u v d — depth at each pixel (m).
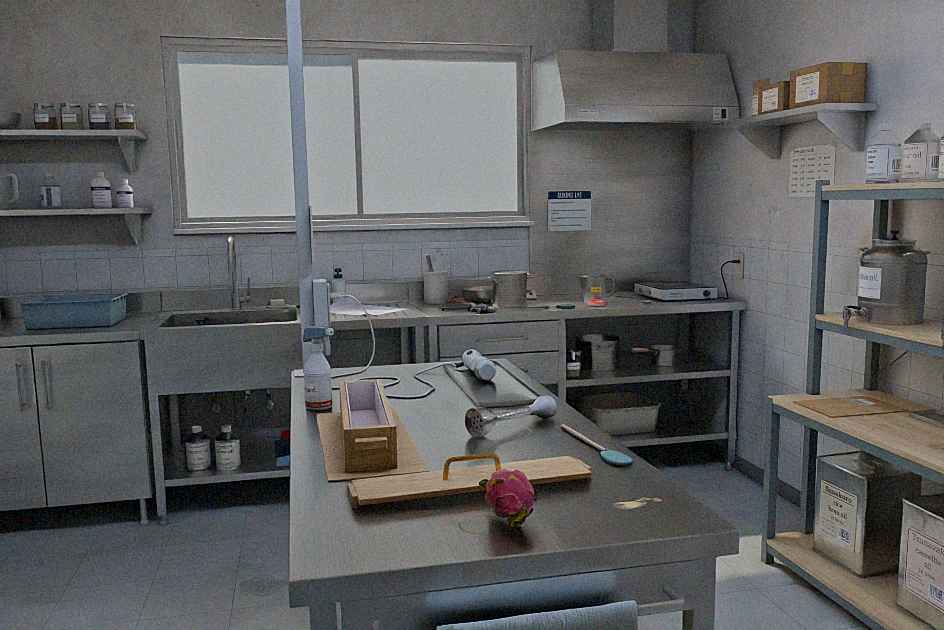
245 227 3.908
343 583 1.094
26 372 3.201
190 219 3.863
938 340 2.324
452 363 2.396
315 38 3.828
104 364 3.261
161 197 3.779
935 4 2.651
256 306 3.923
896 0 2.819
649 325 4.407
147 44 3.675
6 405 3.203
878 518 2.629
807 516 2.981
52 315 3.335
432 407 1.972
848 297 3.134
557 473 1.416
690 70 3.816
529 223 4.161
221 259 3.875
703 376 3.885
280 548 3.177
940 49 2.639
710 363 4.069
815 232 2.847
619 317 4.362
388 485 1.370
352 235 3.995
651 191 4.294
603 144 4.200
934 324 2.606
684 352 4.368
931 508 2.340
